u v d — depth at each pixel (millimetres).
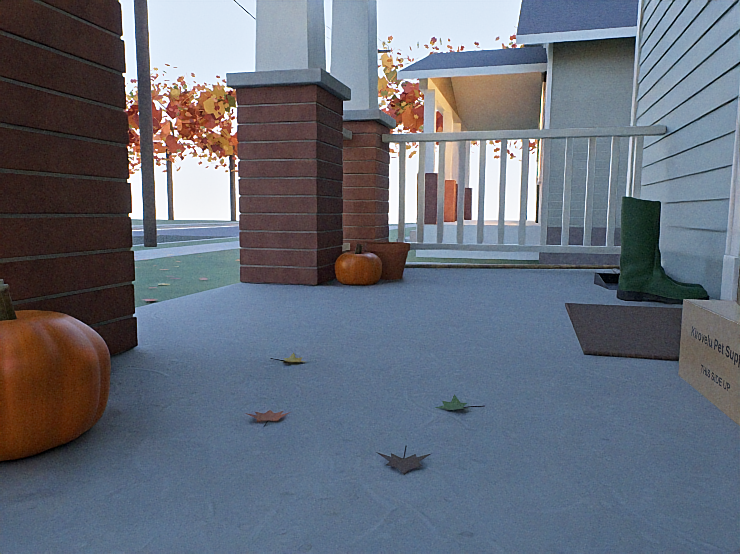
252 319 1737
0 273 1006
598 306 1972
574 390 1067
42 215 1094
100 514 625
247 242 2579
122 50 1280
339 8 3421
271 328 1606
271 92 2476
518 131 3305
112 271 1272
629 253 2139
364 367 1211
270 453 781
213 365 1220
